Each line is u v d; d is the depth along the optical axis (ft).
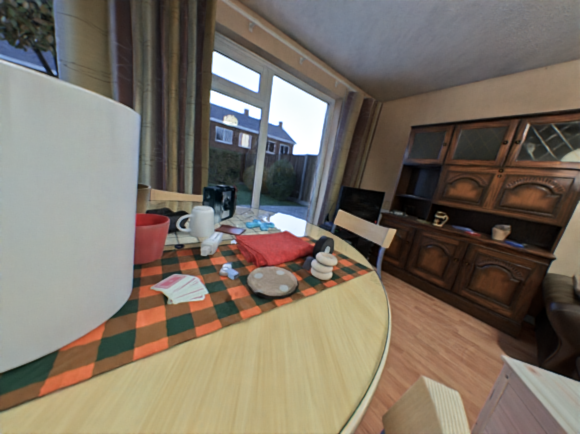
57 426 0.551
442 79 6.659
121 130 0.751
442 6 4.130
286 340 0.954
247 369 0.788
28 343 0.645
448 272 5.921
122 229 0.856
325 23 5.059
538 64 5.319
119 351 0.758
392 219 7.360
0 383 0.607
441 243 6.050
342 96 7.716
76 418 0.573
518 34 4.507
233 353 0.846
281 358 0.858
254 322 1.035
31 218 0.572
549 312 3.575
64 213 0.630
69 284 0.693
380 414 2.749
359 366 0.878
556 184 4.554
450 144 6.189
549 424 1.763
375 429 2.569
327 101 7.892
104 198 0.735
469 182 5.805
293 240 2.044
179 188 4.506
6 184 0.519
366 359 0.919
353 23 4.922
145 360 0.762
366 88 8.075
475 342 4.471
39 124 0.536
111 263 0.828
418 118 7.924
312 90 7.272
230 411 0.645
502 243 5.007
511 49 4.961
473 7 4.049
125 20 3.451
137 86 3.664
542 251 4.773
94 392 0.639
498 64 5.552
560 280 4.561
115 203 0.788
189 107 4.238
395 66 6.358
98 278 0.783
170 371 0.737
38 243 0.598
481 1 3.904
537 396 1.872
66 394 0.623
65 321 0.712
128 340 0.807
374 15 4.600
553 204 4.593
